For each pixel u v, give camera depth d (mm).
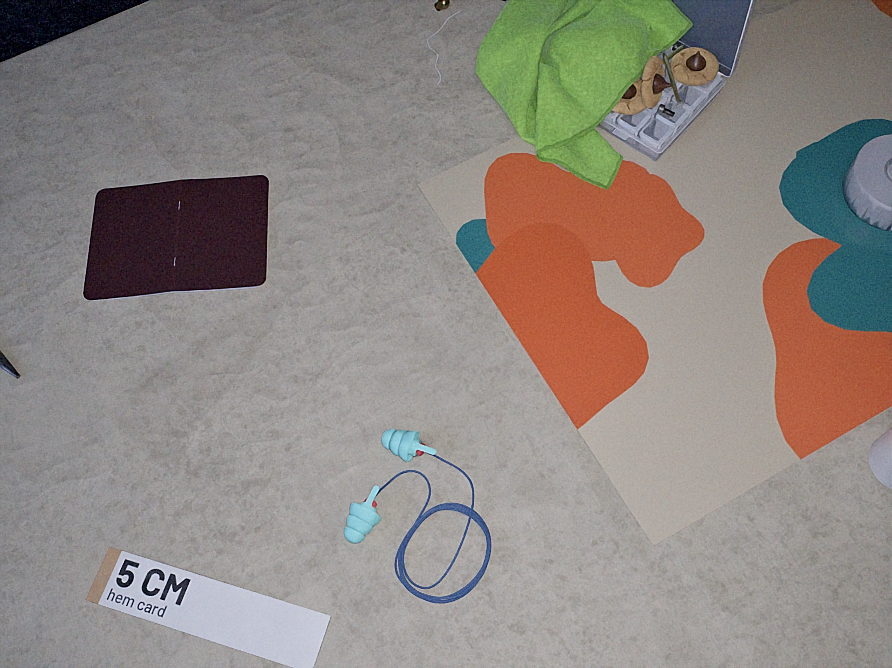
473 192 966
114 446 862
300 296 923
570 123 970
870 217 913
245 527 821
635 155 976
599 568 788
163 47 1083
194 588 796
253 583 798
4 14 2273
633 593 777
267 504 829
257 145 1011
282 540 814
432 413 859
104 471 851
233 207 969
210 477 843
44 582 808
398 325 902
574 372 868
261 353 897
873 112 984
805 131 978
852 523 793
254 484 838
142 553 815
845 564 778
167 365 896
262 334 906
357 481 834
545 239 935
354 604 785
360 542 809
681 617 766
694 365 865
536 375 871
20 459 861
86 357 905
